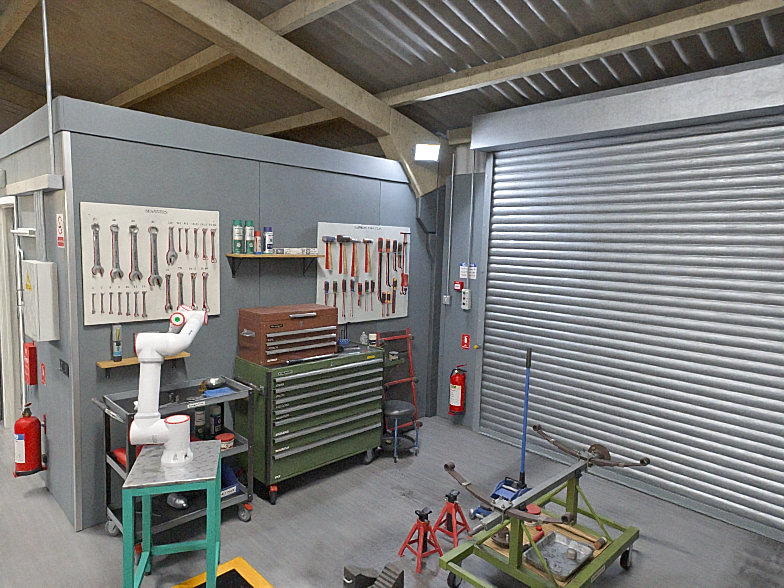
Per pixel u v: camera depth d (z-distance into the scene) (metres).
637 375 3.904
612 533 3.334
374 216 4.619
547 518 2.337
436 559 2.991
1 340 4.739
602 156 4.009
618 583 2.850
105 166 3.086
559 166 4.261
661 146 3.709
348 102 4.230
